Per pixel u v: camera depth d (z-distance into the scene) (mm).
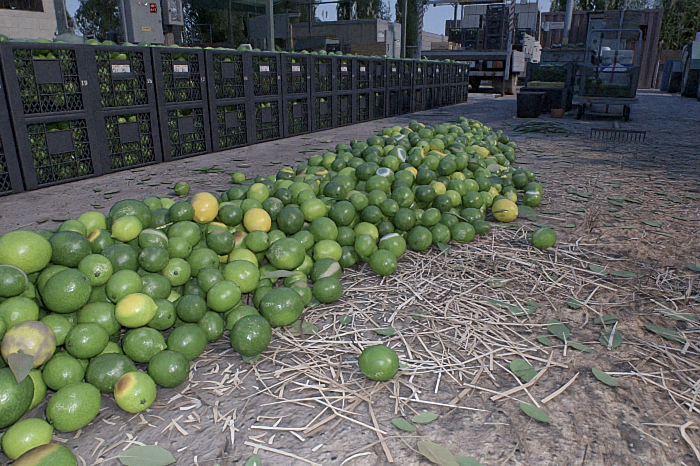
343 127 4168
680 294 1024
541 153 2877
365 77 4479
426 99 5998
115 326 786
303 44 11334
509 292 1041
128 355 751
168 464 592
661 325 917
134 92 2344
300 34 19716
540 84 5526
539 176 2245
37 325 664
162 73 2466
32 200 1827
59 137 2046
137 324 770
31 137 1945
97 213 977
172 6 7533
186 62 2601
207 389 736
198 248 1003
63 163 2076
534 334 892
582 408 693
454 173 1682
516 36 11587
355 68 4279
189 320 820
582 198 1840
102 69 2185
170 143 2593
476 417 678
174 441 630
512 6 9048
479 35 11519
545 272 1129
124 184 2088
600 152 2939
